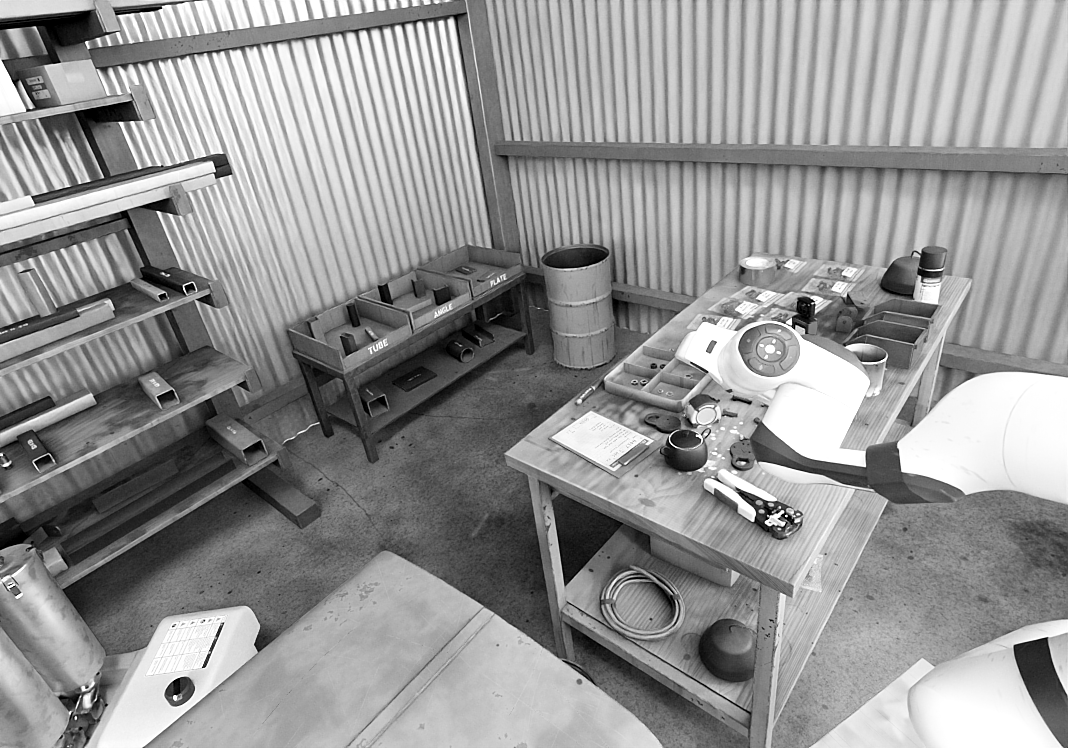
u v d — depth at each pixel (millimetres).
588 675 1656
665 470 1427
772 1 2569
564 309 3390
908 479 629
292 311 3179
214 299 2218
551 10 3257
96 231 2322
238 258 2919
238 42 2606
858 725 1016
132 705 1650
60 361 2482
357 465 3050
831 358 770
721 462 1424
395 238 3564
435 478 2875
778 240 3002
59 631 1747
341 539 2611
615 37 3089
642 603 1795
